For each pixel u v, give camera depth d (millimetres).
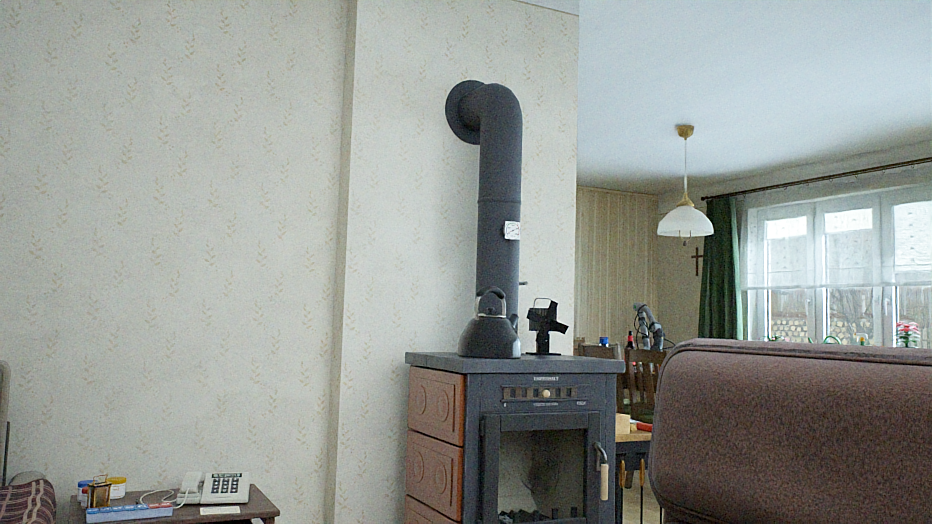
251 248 2628
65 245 2376
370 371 2663
